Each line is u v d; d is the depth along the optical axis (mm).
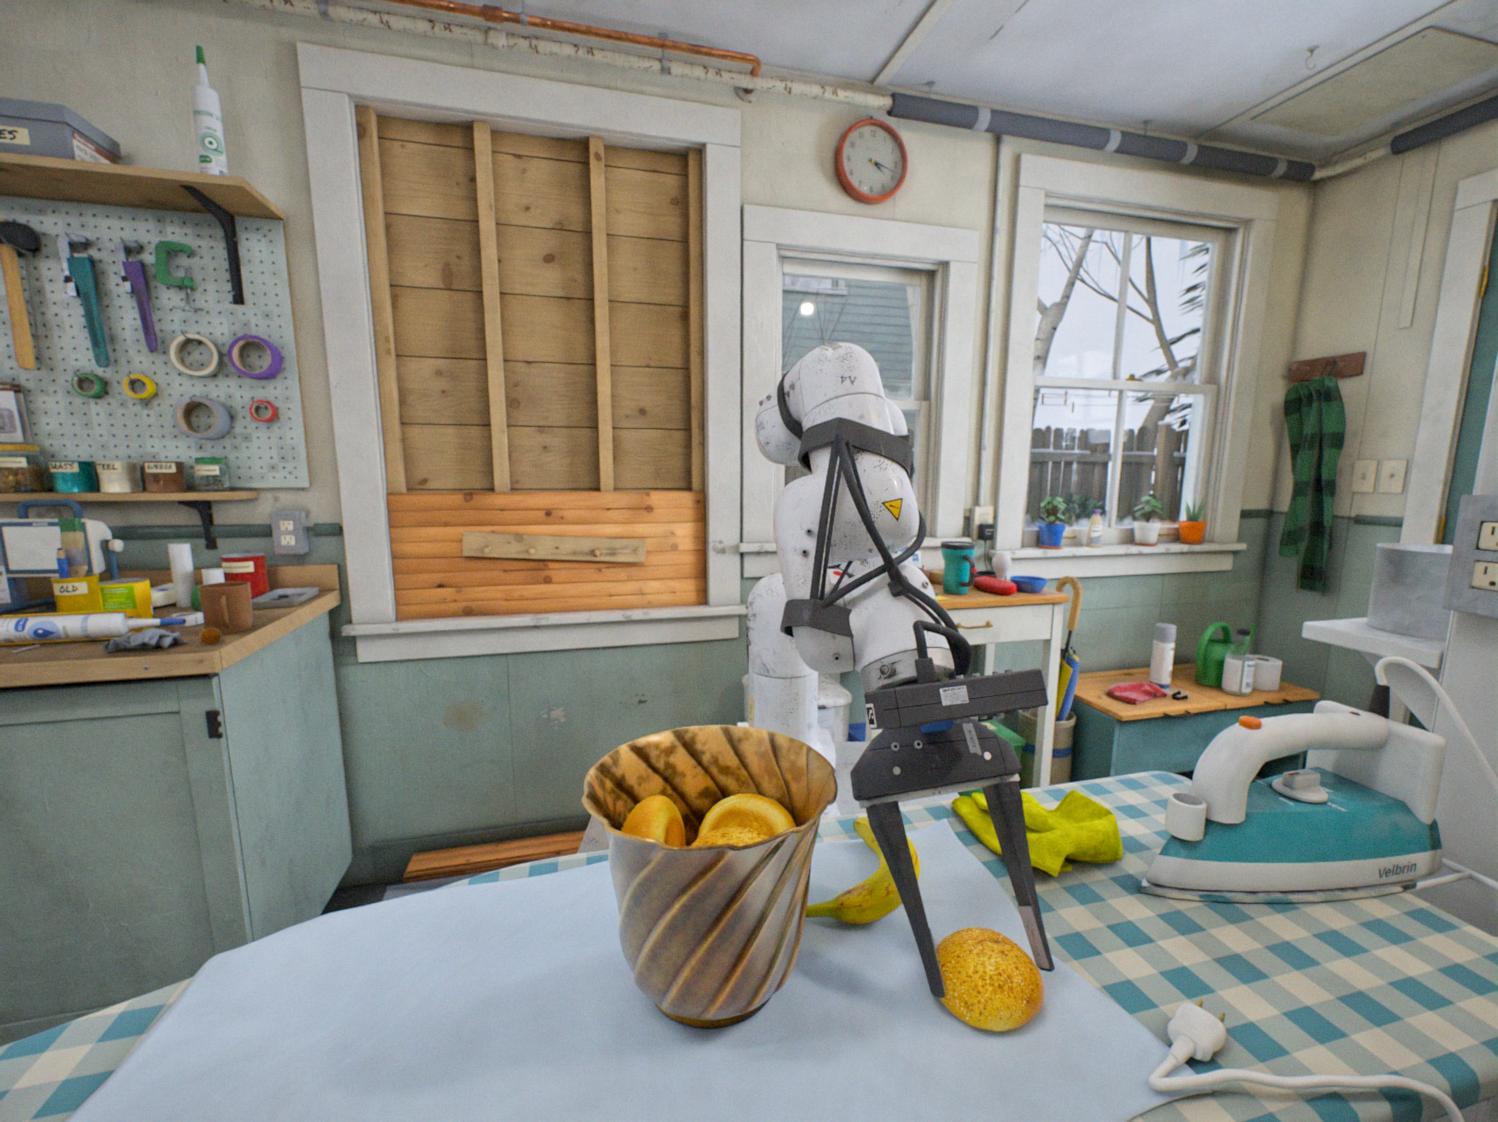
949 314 2126
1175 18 1657
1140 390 2447
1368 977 467
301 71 1583
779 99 1903
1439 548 797
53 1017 1248
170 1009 431
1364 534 2340
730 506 2033
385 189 1735
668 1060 397
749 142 1900
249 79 1576
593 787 426
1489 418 643
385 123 1712
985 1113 366
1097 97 2011
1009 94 1998
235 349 1600
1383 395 2269
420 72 1647
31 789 1186
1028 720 2216
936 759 486
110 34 1497
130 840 1240
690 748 506
